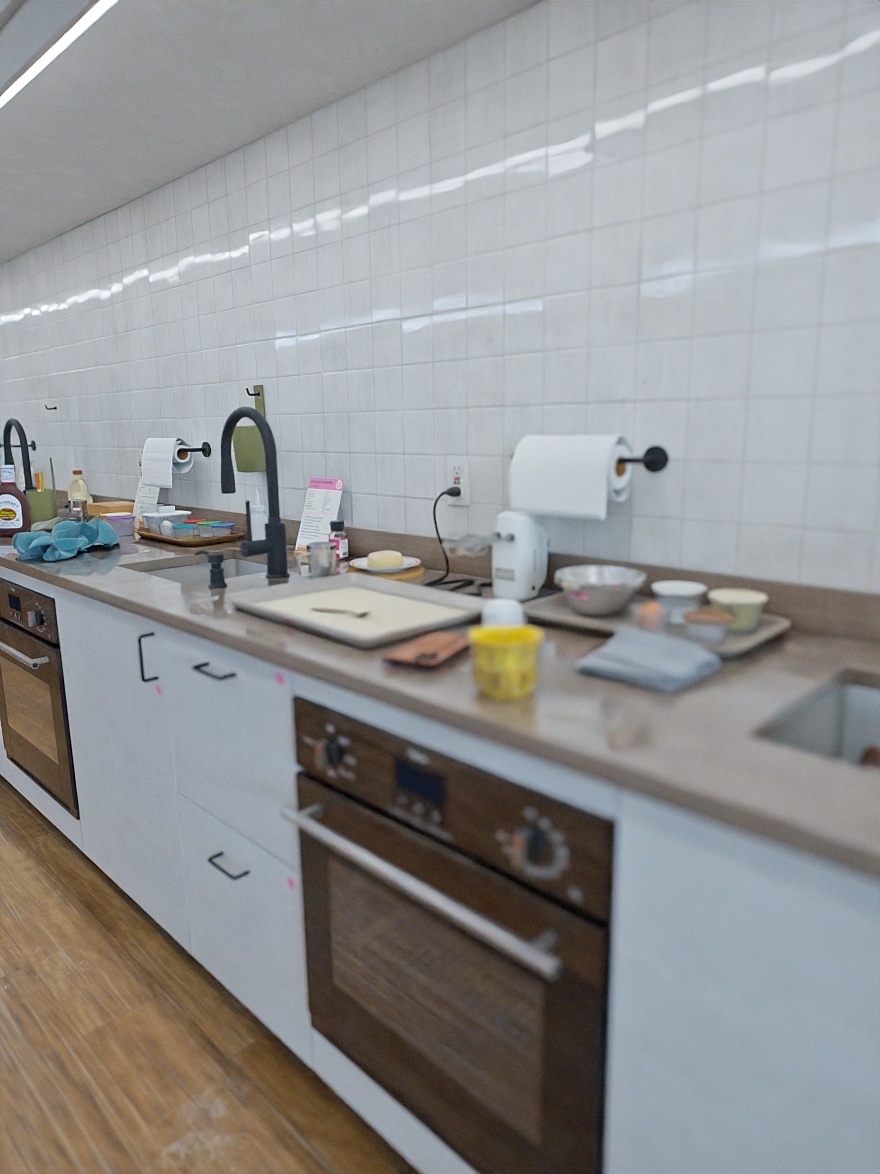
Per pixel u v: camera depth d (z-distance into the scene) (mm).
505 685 984
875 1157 701
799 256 1228
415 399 1881
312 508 2173
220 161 2307
